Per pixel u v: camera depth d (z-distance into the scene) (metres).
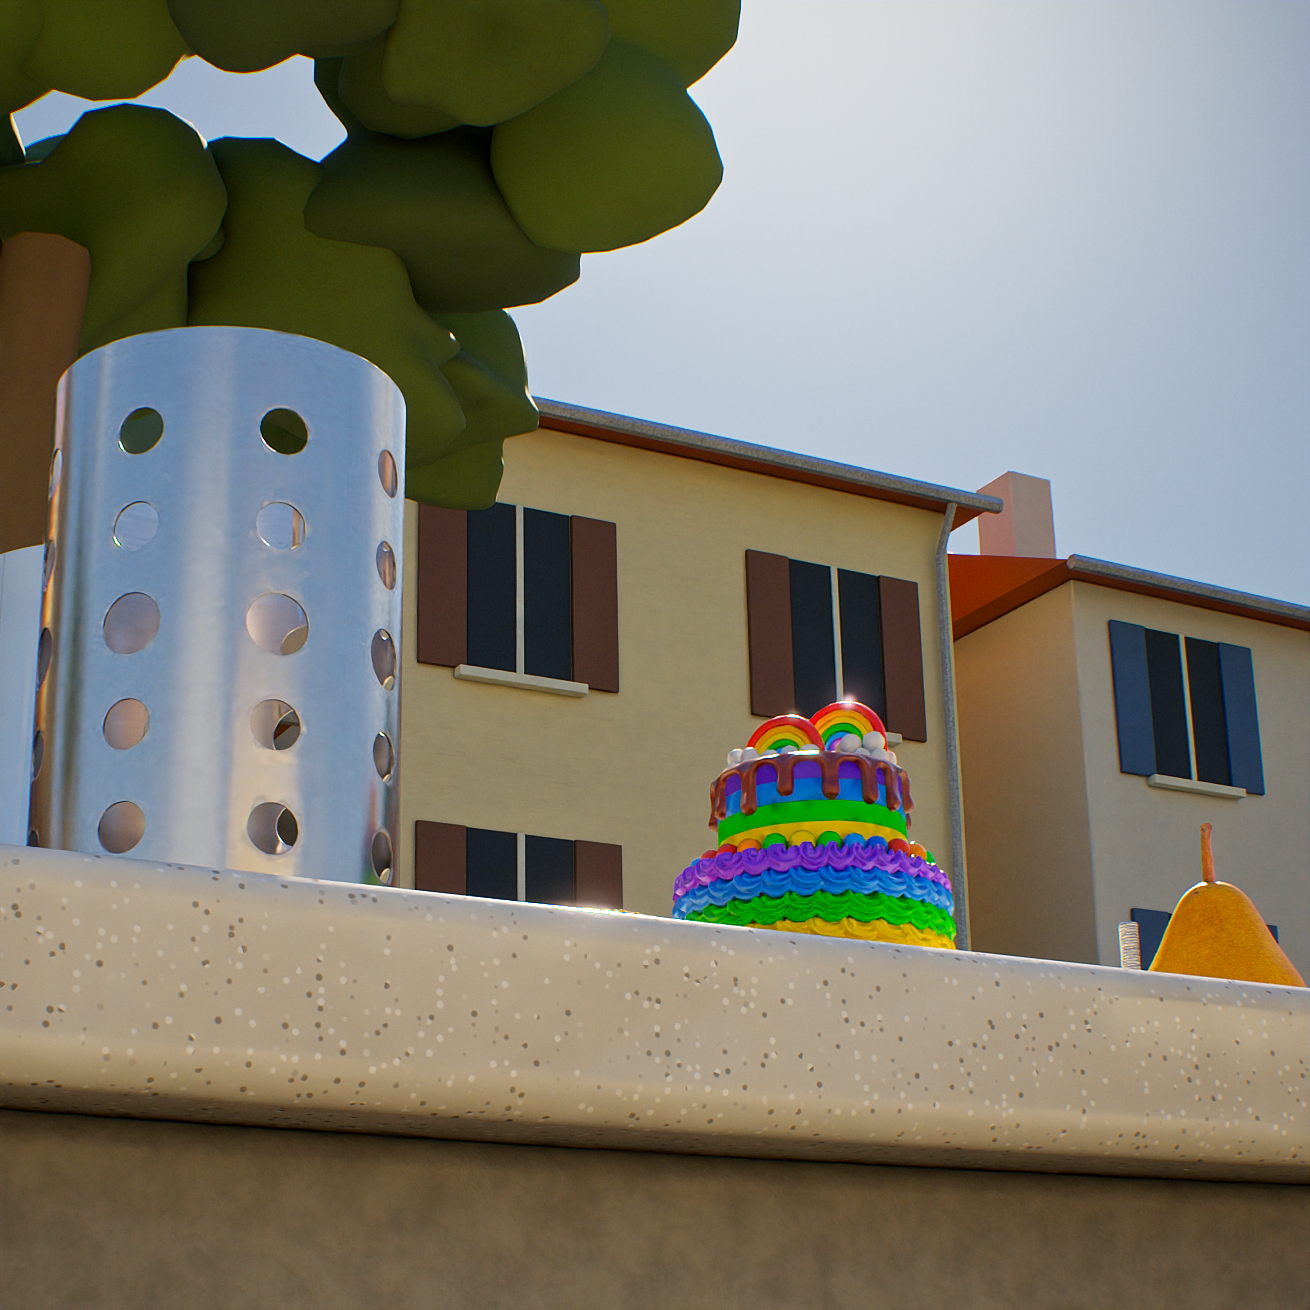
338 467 0.734
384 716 0.734
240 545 0.710
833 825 0.767
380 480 0.814
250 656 0.701
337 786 0.707
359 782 0.715
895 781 0.782
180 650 0.699
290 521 0.836
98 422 0.733
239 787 0.690
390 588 0.793
